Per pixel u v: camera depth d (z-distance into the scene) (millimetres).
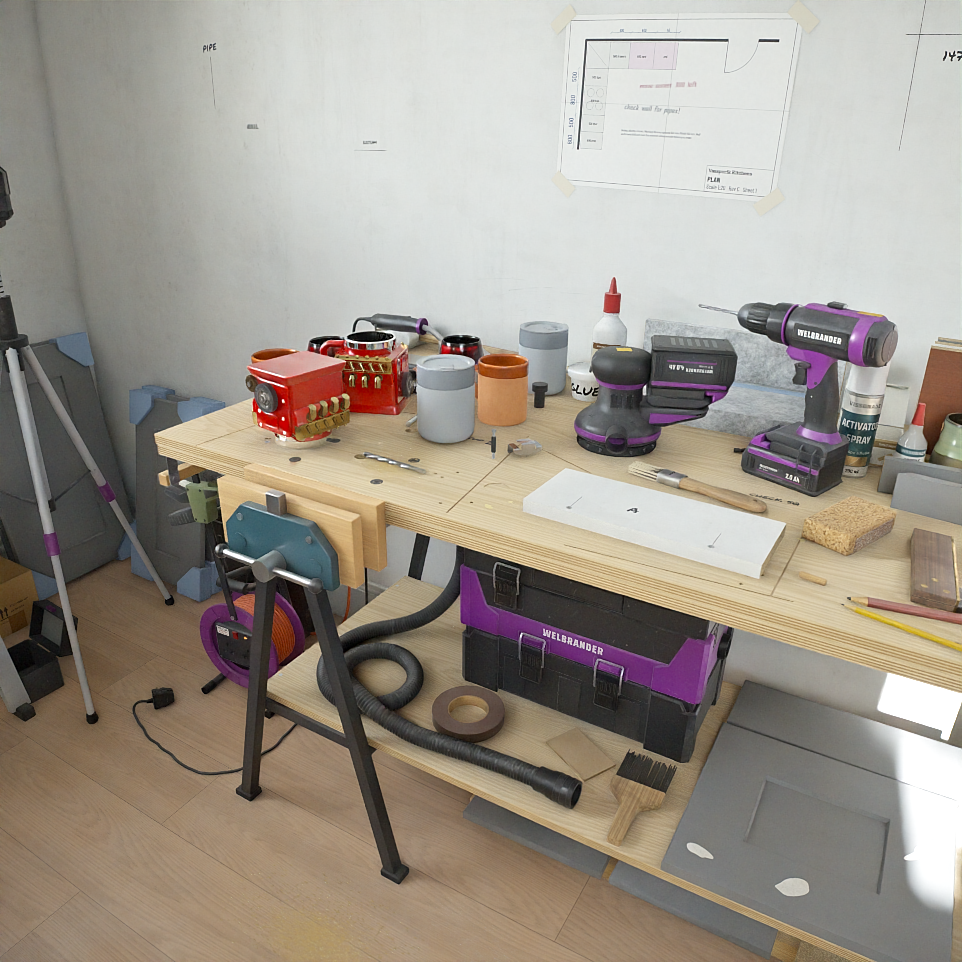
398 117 1643
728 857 1147
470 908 1413
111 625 2210
